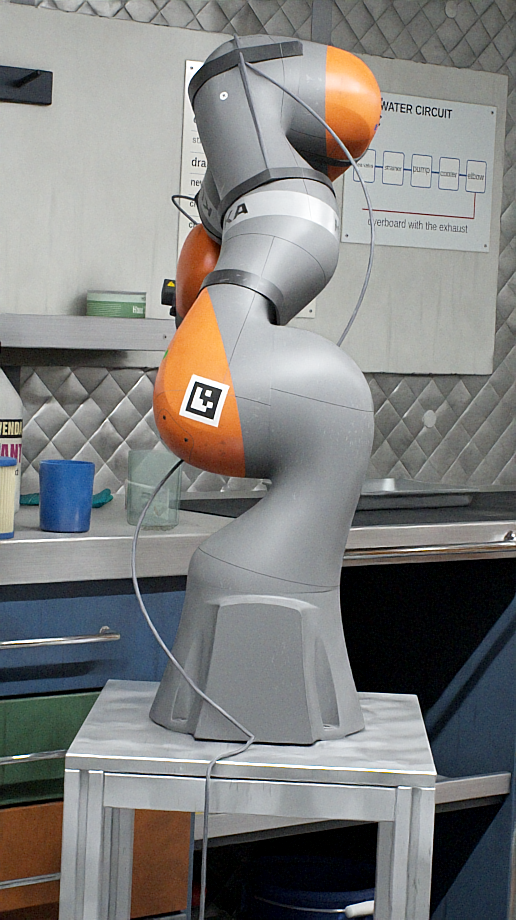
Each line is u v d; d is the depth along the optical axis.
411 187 3.954
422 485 3.723
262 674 2.427
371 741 2.481
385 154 3.908
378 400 3.972
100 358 3.559
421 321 4.000
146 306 3.608
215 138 2.657
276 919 3.393
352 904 3.383
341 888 3.570
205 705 2.431
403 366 3.981
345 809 2.335
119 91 3.539
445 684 3.512
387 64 3.897
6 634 2.766
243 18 3.706
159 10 3.596
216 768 2.335
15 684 2.781
